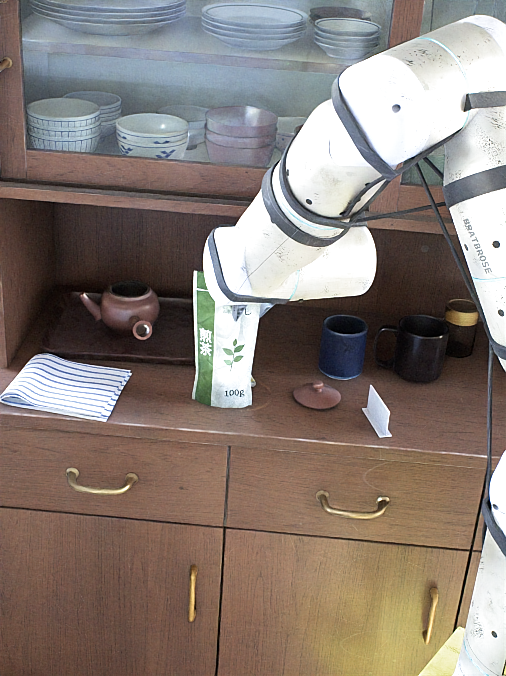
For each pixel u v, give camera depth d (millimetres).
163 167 1564
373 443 1594
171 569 1754
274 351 1841
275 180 1090
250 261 1188
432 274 1961
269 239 1137
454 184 953
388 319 1985
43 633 1850
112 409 1636
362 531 1683
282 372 1775
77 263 2005
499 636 1042
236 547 1720
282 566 1732
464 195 945
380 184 1029
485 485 1626
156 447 1632
